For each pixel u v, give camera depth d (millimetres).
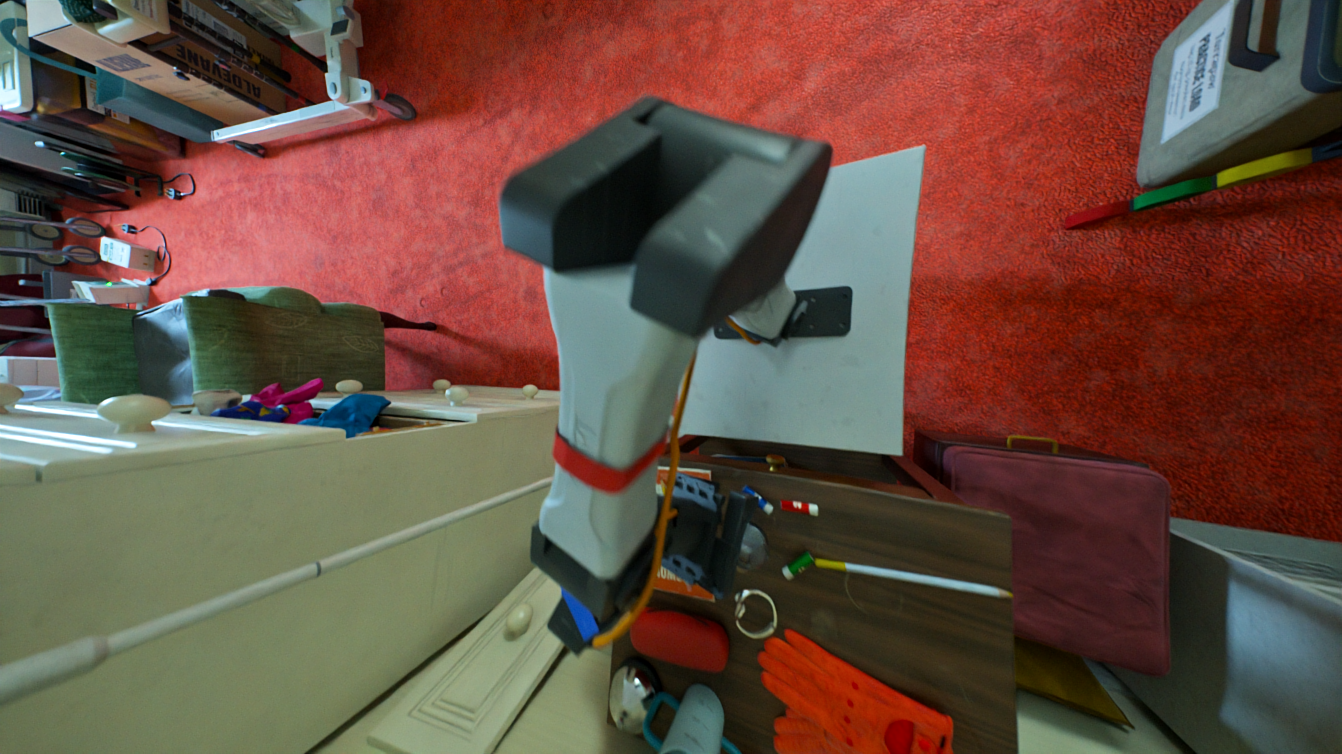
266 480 537
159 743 492
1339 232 803
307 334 1244
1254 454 836
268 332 1154
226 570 517
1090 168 904
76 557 430
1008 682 446
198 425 626
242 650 539
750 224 116
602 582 217
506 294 1507
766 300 290
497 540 883
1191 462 861
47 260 2461
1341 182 802
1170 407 868
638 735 605
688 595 564
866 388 497
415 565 719
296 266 1911
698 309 107
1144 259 877
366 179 1740
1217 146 735
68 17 1412
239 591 450
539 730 646
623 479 177
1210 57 748
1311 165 813
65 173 2179
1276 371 826
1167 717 745
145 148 2096
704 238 112
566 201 124
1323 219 808
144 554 464
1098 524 668
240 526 522
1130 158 885
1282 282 823
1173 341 865
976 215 965
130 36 1445
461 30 1530
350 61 1546
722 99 1182
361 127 1735
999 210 952
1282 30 653
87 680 445
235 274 2054
